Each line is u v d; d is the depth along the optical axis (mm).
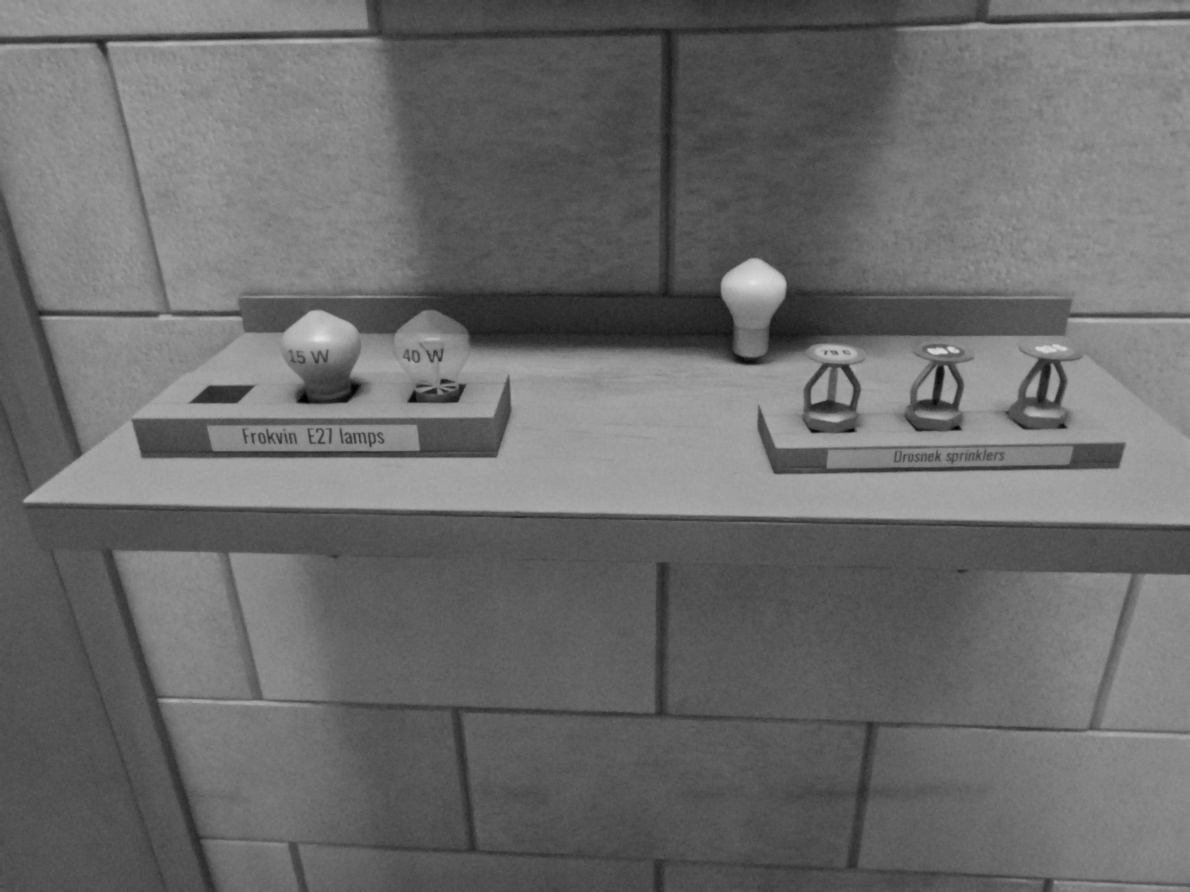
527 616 834
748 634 825
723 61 615
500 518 458
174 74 645
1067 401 524
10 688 923
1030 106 613
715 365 635
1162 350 681
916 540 446
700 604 814
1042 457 479
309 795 959
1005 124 620
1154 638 795
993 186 638
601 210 665
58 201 693
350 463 507
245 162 669
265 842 998
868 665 830
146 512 472
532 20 612
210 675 895
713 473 487
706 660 842
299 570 830
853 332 685
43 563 849
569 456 509
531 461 505
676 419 552
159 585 849
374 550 472
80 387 762
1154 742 845
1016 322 673
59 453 775
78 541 483
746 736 879
